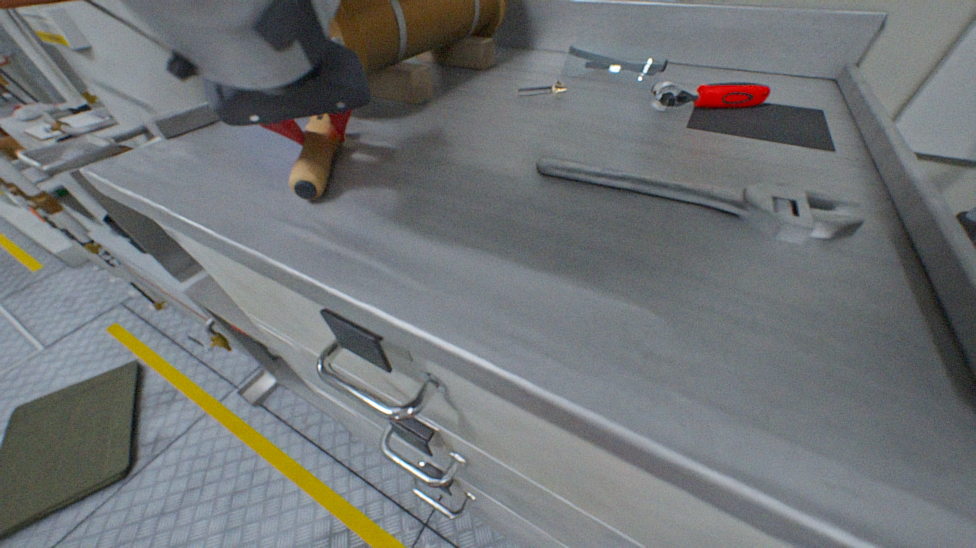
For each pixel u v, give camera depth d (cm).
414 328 19.8
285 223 27.4
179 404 110.9
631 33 57.2
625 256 23.8
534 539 59.8
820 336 18.8
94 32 79.4
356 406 60.7
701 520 22.7
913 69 46.1
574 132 38.6
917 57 45.3
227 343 96.3
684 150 34.9
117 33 81.1
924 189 25.0
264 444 101.4
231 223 27.6
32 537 86.7
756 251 23.8
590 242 24.9
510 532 68.4
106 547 85.0
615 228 26.0
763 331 19.1
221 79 18.2
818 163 32.4
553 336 19.2
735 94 40.6
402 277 22.8
